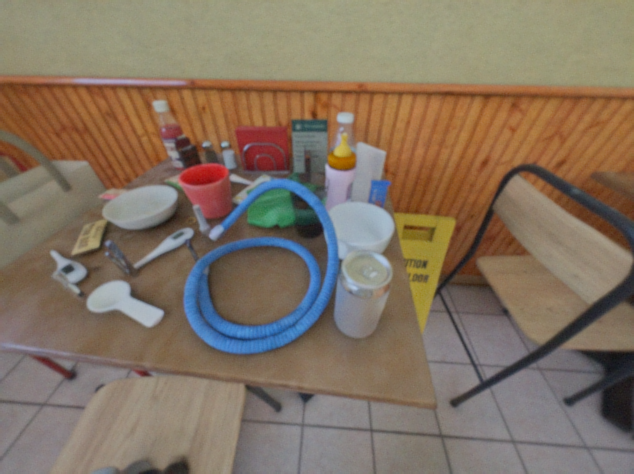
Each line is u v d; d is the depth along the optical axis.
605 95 0.676
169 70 0.712
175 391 0.523
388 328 0.345
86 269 0.425
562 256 0.498
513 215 0.621
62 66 0.722
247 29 0.636
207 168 0.549
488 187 0.909
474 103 0.722
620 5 0.565
